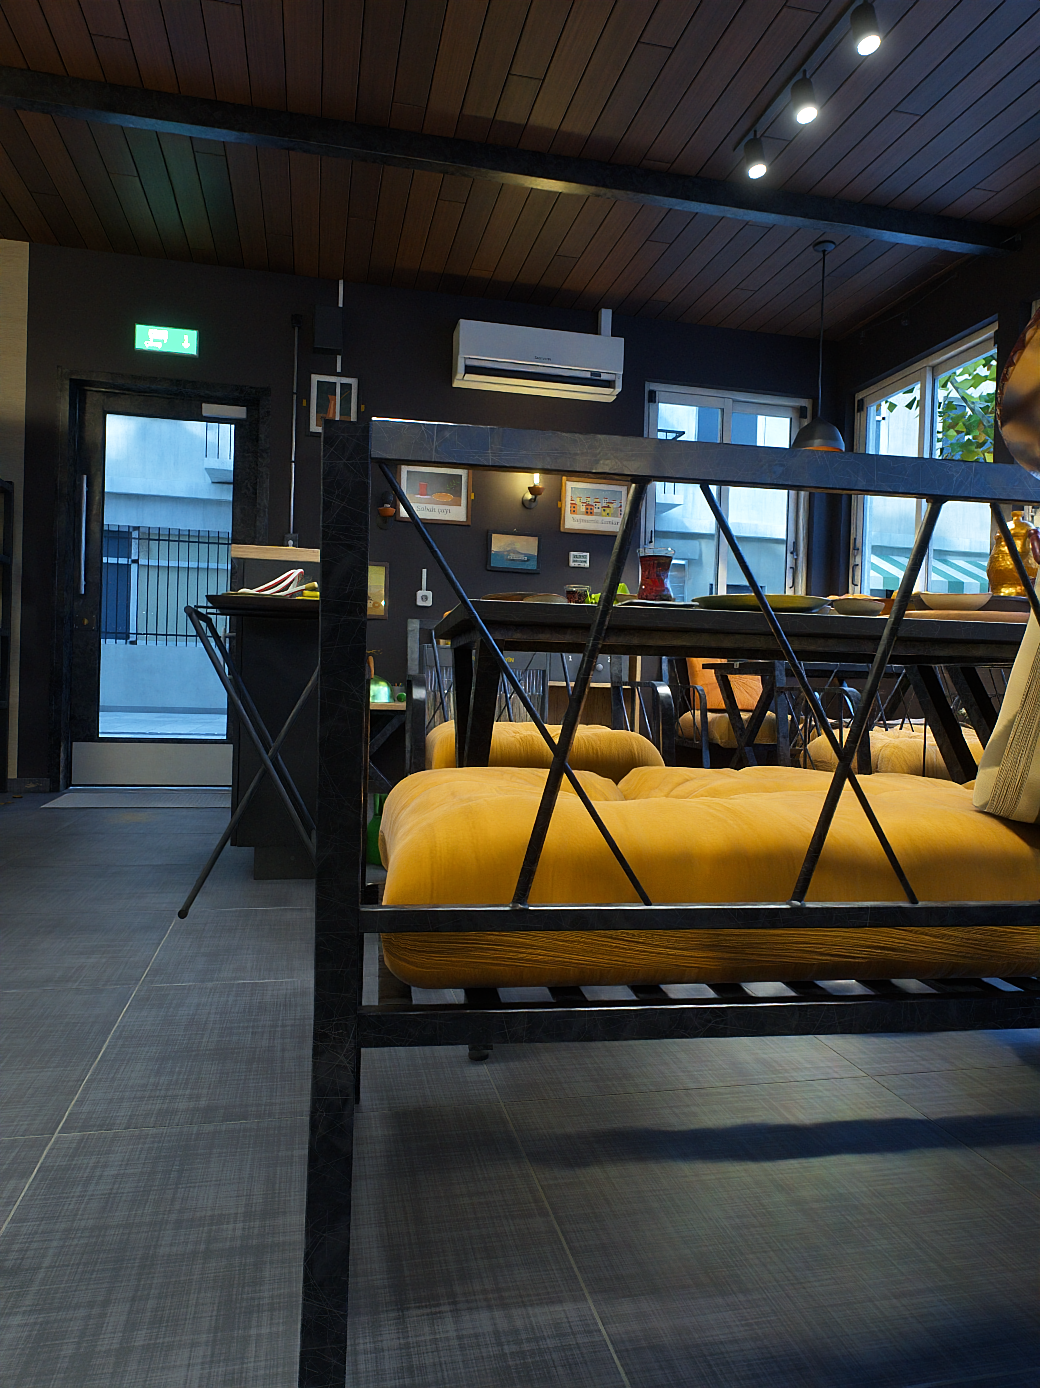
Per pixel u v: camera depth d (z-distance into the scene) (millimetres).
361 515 673
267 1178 1135
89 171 3871
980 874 891
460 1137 1252
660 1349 863
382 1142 1232
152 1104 1320
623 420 5219
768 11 2841
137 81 3271
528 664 2911
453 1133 1262
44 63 3189
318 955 746
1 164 3838
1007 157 3571
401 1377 818
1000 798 936
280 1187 1116
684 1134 1279
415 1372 825
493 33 2974
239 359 4761
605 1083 1435
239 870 2910
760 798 1075
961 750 2035
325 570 679
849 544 5432
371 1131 1261
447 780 1148
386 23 2943
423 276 4782
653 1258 1000
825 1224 1073
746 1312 917
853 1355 862
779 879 857
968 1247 1037
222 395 4798
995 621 1554
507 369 4893
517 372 4944
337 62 3137
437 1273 963
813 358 5467
